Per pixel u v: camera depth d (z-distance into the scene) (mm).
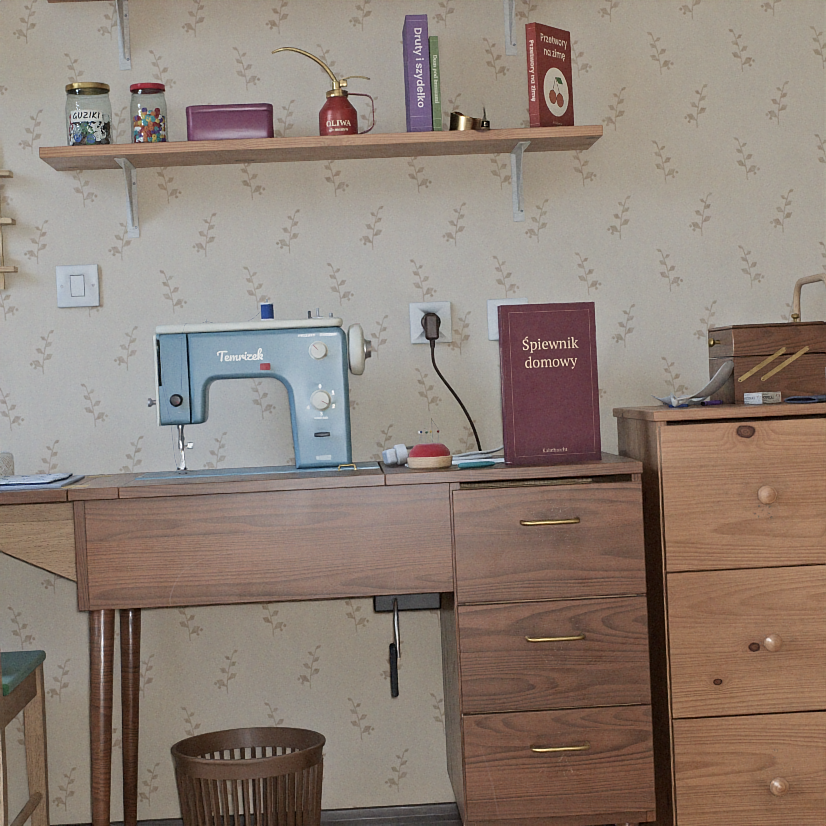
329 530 2767
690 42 3272
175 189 3229
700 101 3275
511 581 2765
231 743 3072
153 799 3248
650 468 2931
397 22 3244
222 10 3227
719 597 2850
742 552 2851
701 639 2850
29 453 3225
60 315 3223
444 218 3255
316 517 2766
